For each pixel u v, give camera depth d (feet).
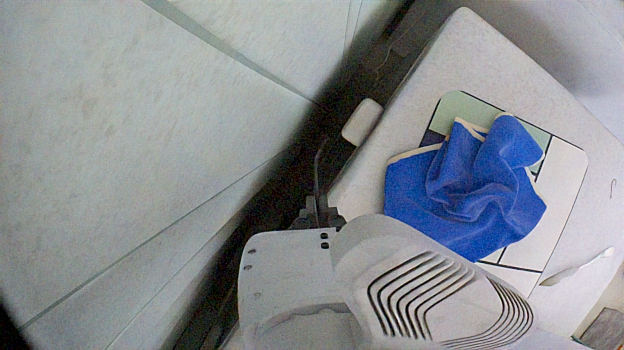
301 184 3.722
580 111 1.441
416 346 0.250
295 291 0.378
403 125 1.256
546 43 1.885
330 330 0.260
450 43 1.334
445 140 1.246
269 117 0.715
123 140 0.169
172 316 0.741
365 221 0.280
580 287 1.349
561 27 1.649
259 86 0.482
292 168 3.724
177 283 0.608
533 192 1.326
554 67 2.063
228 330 1.250
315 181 0.865
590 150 1.433
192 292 1.053
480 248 1.214
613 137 1.484
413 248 0.255
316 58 0.822
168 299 0.560
